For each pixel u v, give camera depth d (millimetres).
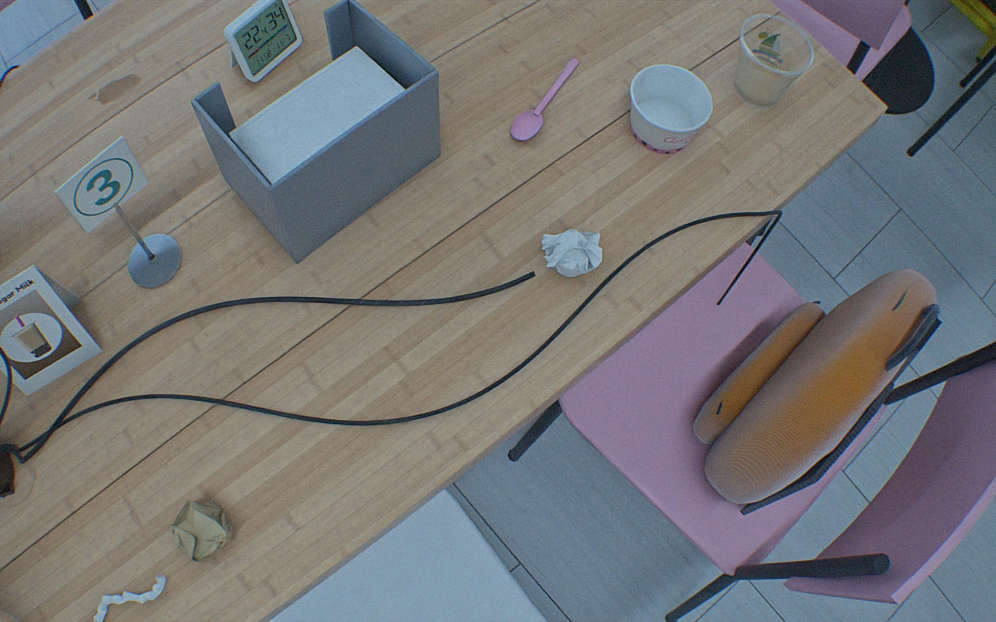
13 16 1950
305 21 974
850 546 810
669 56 967
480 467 1508
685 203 884
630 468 1054
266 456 763
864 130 948
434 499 1033
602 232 866
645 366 1110
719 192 891
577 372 805
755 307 1149
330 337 812
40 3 1966
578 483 1500
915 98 1884
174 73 941
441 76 942
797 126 934
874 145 1831
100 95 927
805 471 836
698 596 1176
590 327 824
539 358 809
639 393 1095
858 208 1756
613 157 904
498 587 990
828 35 1372
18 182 877
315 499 748
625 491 1496
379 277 839
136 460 755
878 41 1130
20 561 705
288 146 777
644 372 1107
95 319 811
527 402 792
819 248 1710
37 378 767
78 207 681
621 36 976
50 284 730
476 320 823
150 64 947
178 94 928
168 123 910
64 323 740
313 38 963
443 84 937
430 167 891
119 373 789
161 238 844
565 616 1403
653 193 887
